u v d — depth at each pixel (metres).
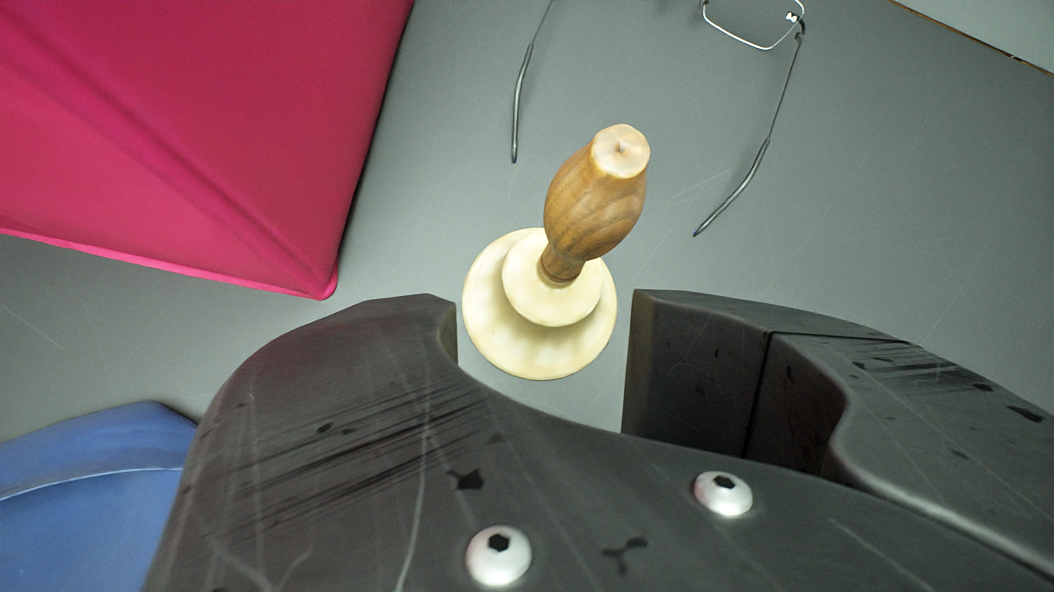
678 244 0.274
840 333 0.064
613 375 0.255
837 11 0.318
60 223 0.196
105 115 0.103
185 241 0.182
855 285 0.276
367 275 0.258
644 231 0.275
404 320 0.072
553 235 0.138
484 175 0.276
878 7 0.321
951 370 0.052
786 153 0.292
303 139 0.181
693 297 0.096
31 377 0.236
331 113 0.201
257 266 0.198
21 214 0.197
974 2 0.303
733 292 0.270
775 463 0.062
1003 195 0.296
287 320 0.250
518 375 0.249
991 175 0.298
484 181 0.275
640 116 0.291
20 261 0.248
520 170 0.278
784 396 0.061
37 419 0.232
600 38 0.301
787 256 0.277
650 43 0.303
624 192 0.111
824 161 0.293
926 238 0.286
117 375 0.239
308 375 0.051
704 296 0.098
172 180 0.128
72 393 0.235
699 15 0.310
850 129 0.299
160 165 0.122
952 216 0.290
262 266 0.198
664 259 0.272
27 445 0.216
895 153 0.297
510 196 0.274
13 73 0.087
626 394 0.121
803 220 0.283
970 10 0.308
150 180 0.129
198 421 0.236
